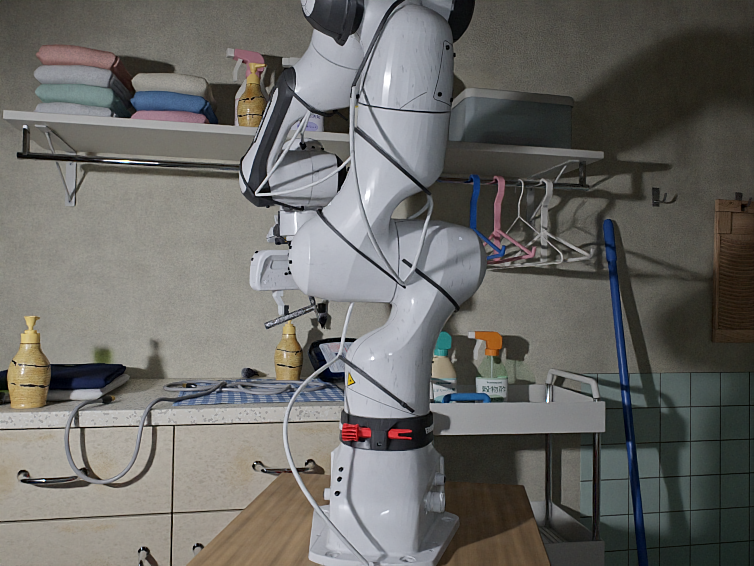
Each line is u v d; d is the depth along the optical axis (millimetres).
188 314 1561
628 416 1650
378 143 720
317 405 1185
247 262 1593
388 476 717
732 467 1871
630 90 1827
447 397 1462
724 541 1861
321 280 761
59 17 1513
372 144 718
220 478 1149
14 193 1485
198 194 1572
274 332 1604
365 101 722
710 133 1880
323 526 761
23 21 1497
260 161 1014
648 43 1842
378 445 743
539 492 1745
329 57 880
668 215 1845
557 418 1425
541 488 1746
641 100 1834
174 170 1561
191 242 1566
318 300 1629
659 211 1839
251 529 773
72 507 1096
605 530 1782
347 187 759
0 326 1474
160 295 1549
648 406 1818
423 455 762
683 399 1842
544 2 1776
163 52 1561
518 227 1747
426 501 730
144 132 1327
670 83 1855
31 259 1490
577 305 1779
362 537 683
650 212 1833
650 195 1834
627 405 1657
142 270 1541
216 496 1147
